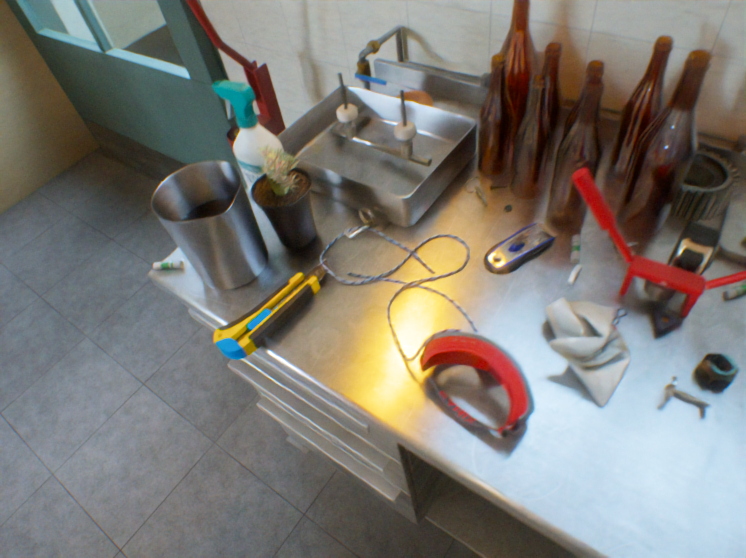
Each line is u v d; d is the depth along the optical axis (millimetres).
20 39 2340
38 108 2529
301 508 1448
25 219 2519
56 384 1831
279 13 1291
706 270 726
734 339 669
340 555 1355
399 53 1131
